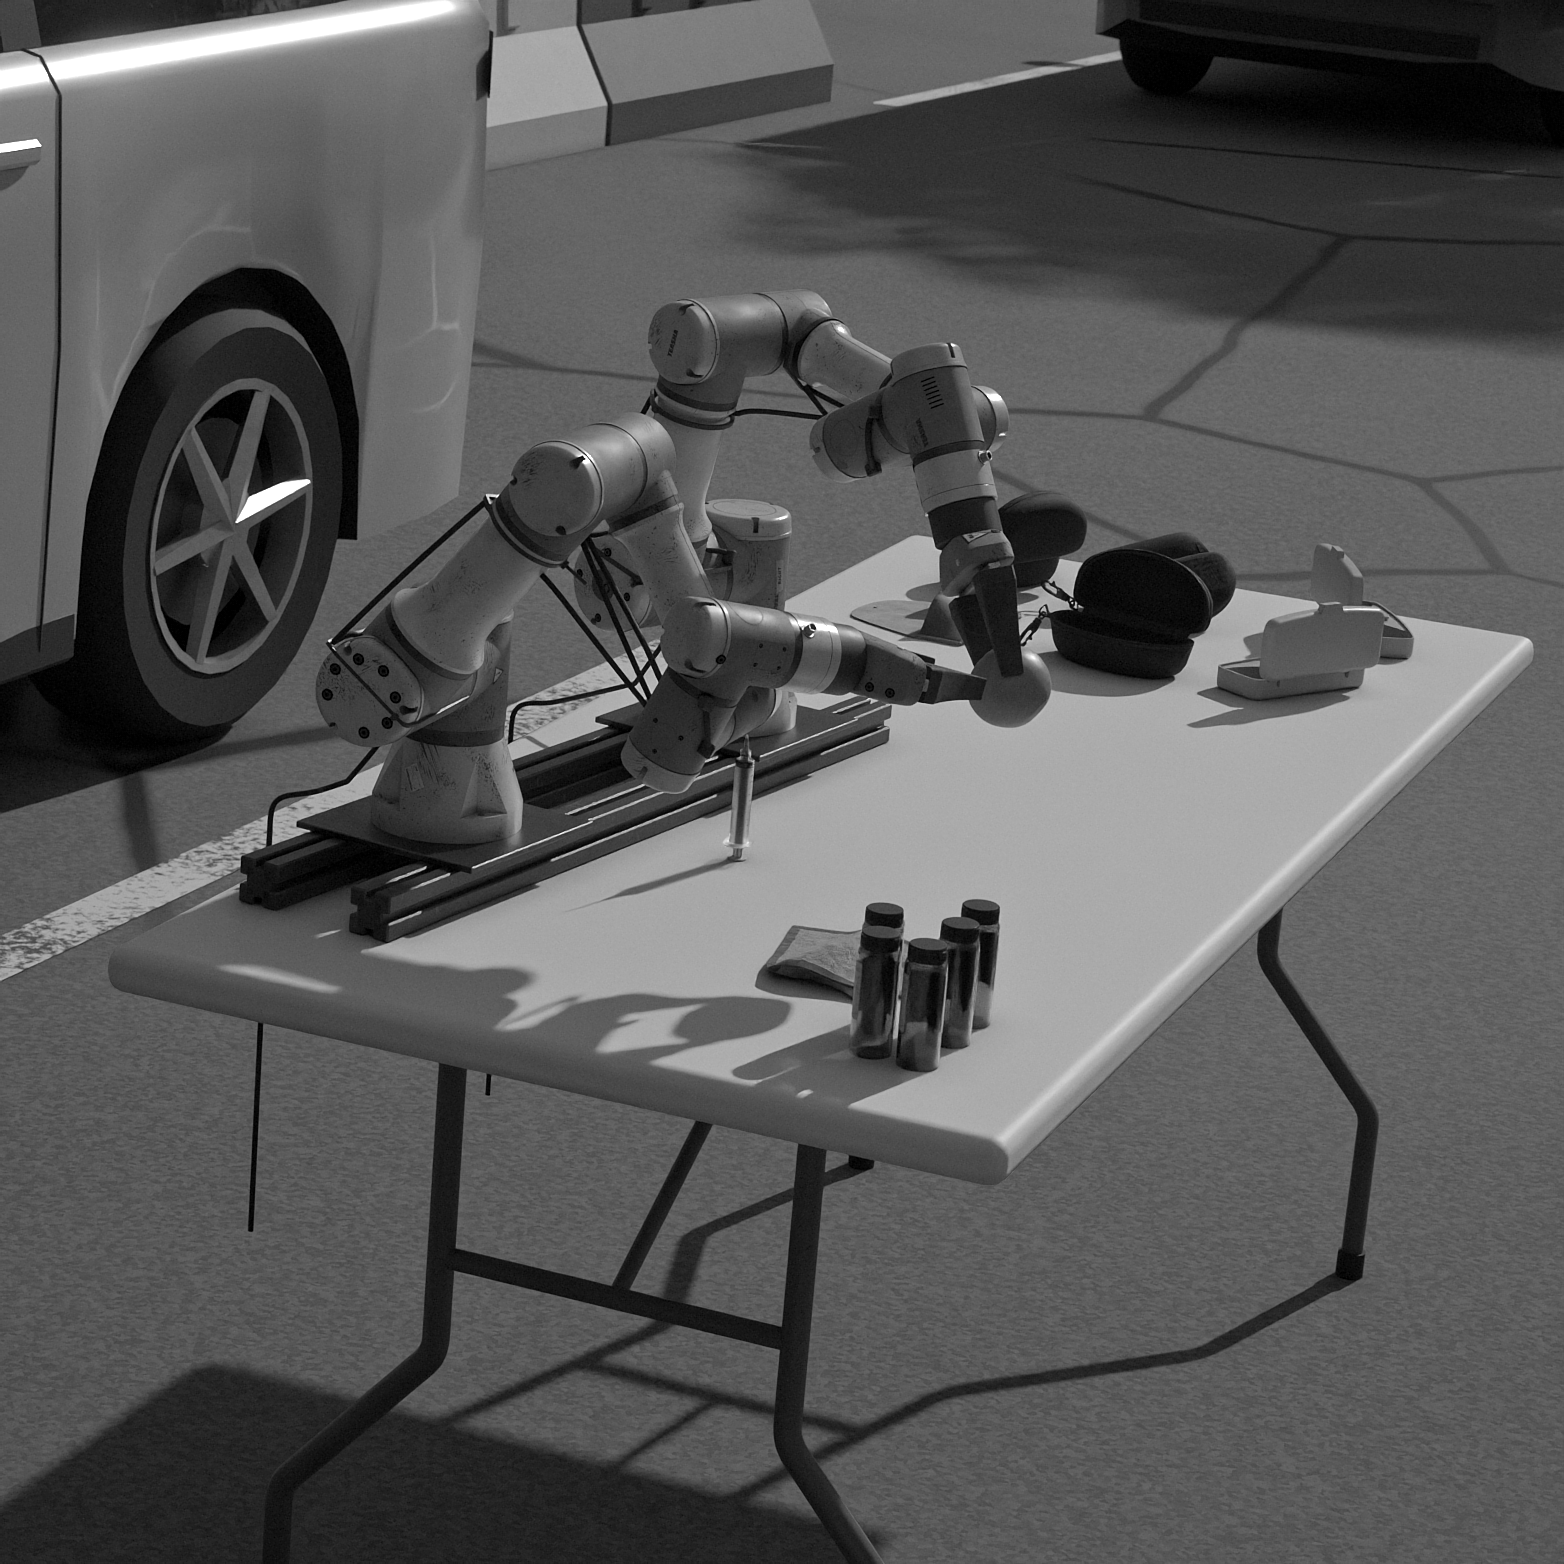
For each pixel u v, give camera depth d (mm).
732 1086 3060
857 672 3248
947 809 3784
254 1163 3624
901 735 4015
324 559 6544
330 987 3189
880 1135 3016
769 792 3792
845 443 3471
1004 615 3353
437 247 6696
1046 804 3825
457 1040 3136
